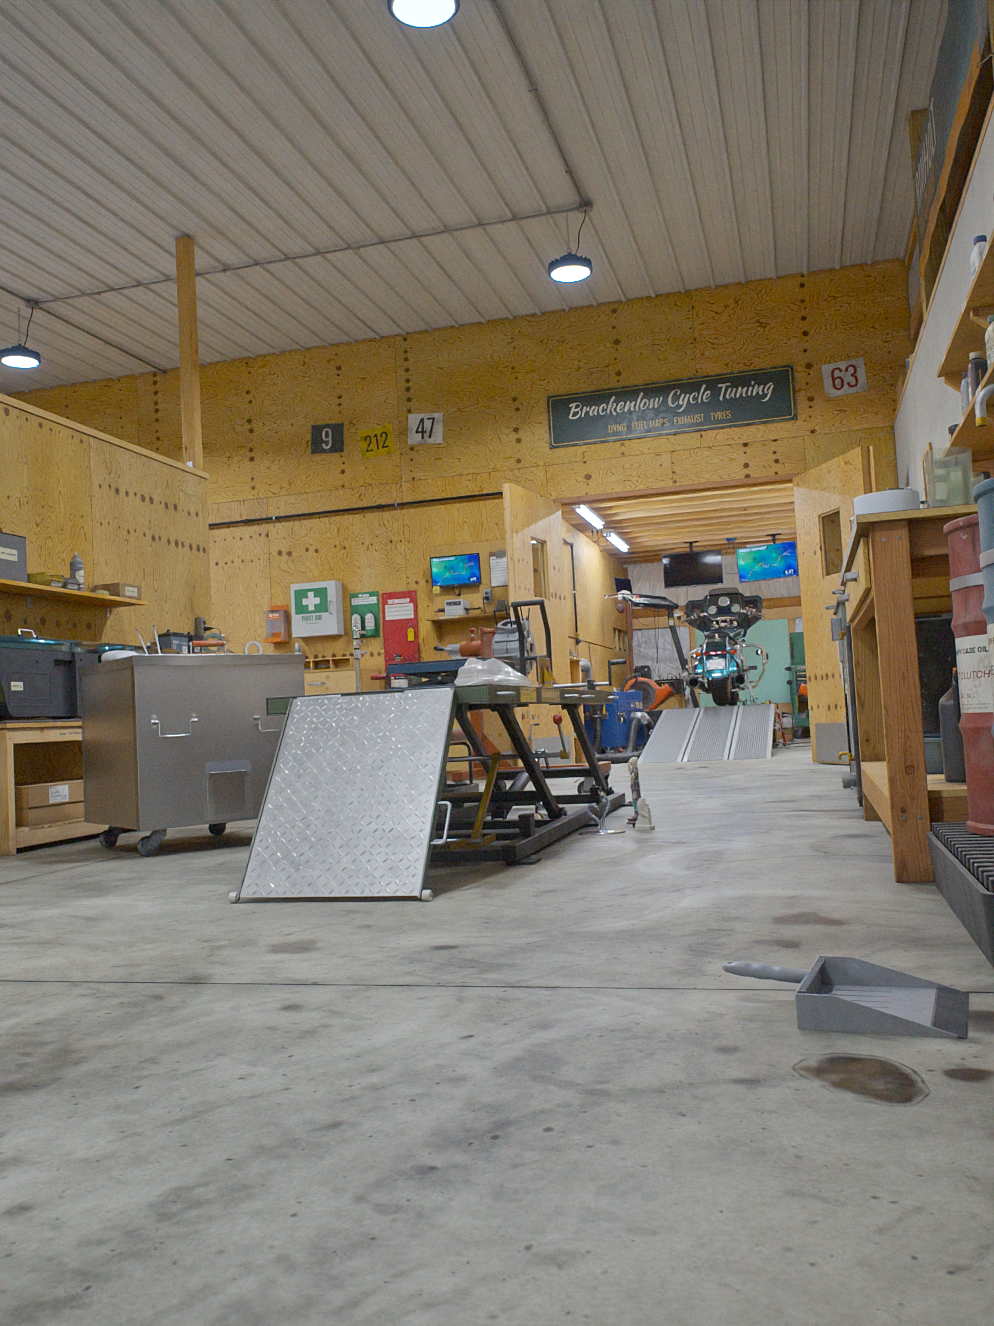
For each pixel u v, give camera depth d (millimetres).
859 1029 1493
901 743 2704
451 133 6133
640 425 8645
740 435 8451
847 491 7545
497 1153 1144
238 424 9588
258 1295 881
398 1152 1161
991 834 2282
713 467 8495
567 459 8802
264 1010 1784
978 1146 1096
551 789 6879
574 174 6672
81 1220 1037
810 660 8134
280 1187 1088
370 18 5100
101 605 5970
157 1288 901
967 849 2127
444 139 6192
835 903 2461
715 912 2430
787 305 8397
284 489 9447
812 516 8021
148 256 7483
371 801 3010
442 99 5772
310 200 6821
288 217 7031
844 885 2696
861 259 8189
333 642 9271
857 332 8253
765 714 11092
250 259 7582
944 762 2939
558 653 8503
